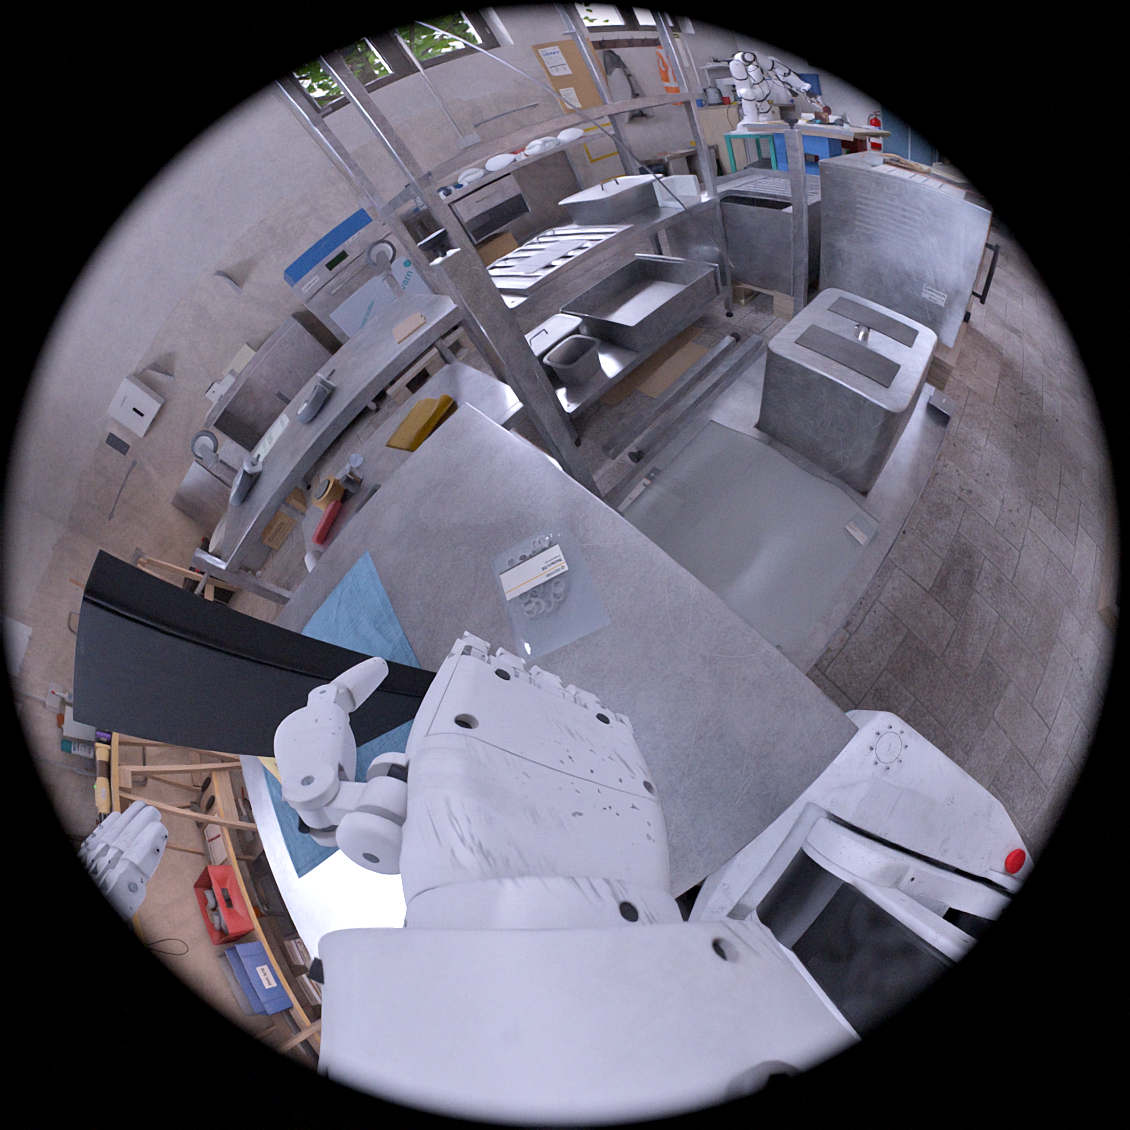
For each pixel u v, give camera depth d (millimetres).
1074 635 316
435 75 812
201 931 549
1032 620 425
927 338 515
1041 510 467
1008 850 140
